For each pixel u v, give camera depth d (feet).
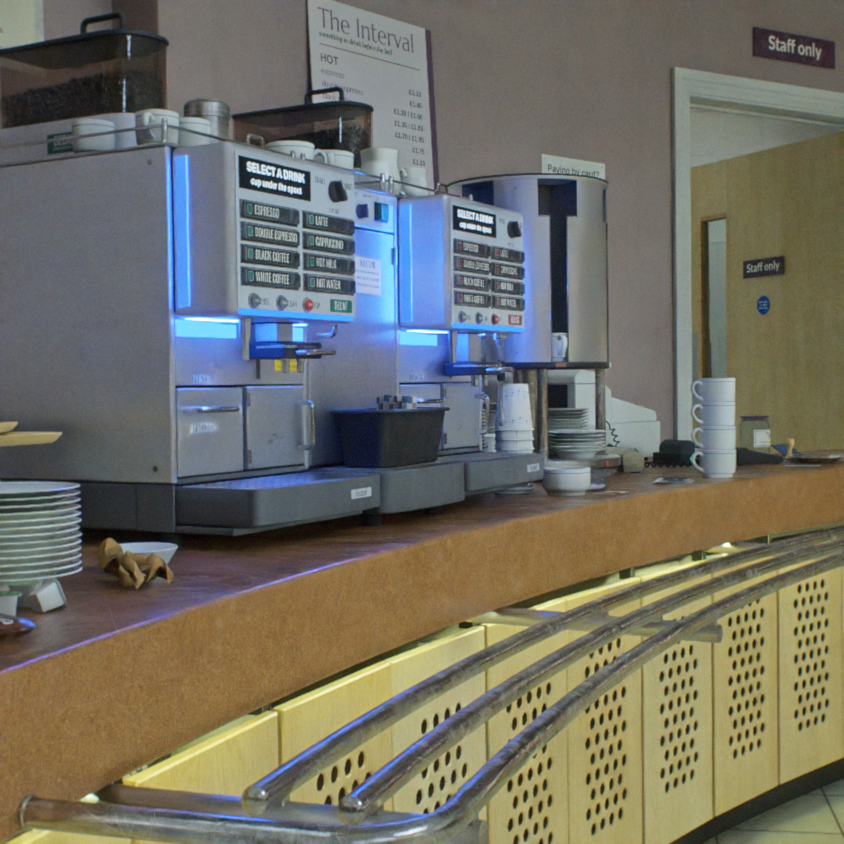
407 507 6.839
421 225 7.591
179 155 5.919
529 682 4.935
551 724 4.280
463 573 6.520
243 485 6.013
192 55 9.240
